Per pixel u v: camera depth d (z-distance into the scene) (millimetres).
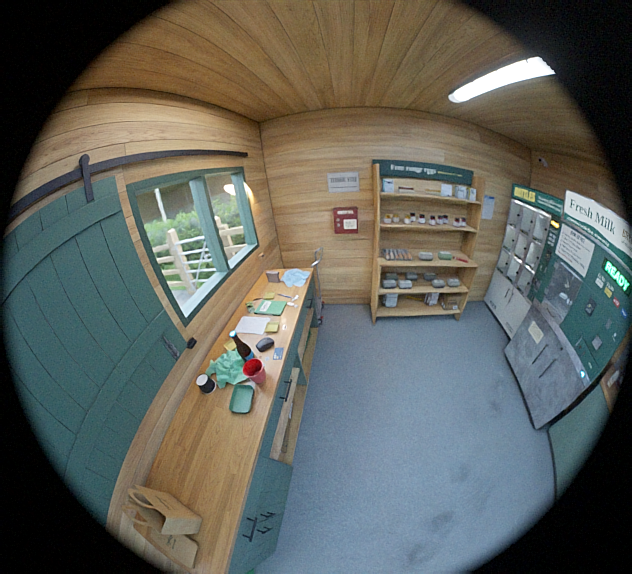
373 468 970
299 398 1488
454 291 1842
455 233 1871
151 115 411
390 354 1875
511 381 1153
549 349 715
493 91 363
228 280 1309
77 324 261
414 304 2258
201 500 326
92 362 299
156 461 413
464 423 1052
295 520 650
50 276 149
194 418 660
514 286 1506
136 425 408
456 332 1927
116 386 376
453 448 909
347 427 1304
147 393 528
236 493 391
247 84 683
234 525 264
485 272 2045
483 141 1147
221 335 1154
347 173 1745
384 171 1636
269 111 1250
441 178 1535
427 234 1961
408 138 1408
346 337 2168
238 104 942
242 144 1302
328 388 1649
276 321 1229
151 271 658
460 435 978
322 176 1802
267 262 2001
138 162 464
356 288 2536
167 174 661
